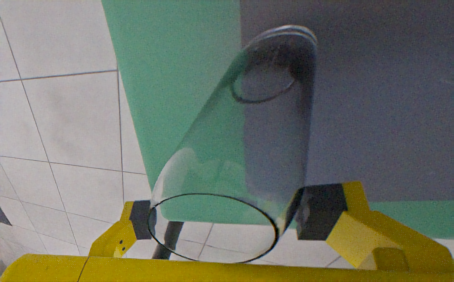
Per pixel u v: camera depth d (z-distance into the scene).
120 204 1.045
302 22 0.130
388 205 0.179
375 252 0.076
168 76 0.184
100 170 0.944
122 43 0.183
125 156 0.831
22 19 0.648
